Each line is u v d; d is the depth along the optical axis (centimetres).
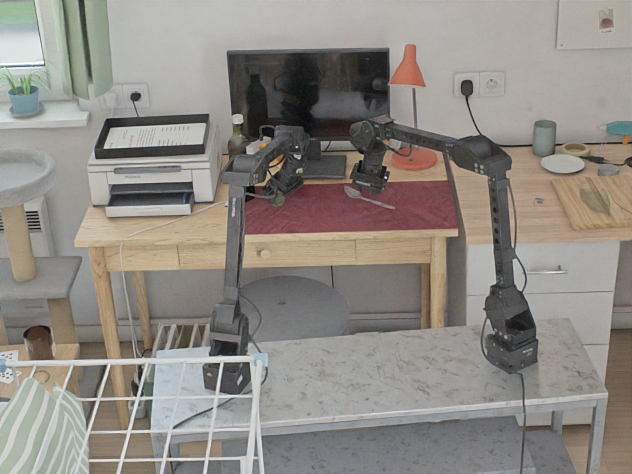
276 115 337.6
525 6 335.0
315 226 311.8
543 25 337.9
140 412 355.5
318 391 268.3
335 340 287.5
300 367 277.5
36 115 353.3
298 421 259.0
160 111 354.3
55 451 209.8
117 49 344.3
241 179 262.8
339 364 277.9
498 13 336.3
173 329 363.9
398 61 344.5
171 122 342.9
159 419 261.1
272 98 334.9
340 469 282.9
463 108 351.9
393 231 307.5
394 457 286.1
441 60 344.1
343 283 384.8
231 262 265.3
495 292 269.1
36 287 342.7
